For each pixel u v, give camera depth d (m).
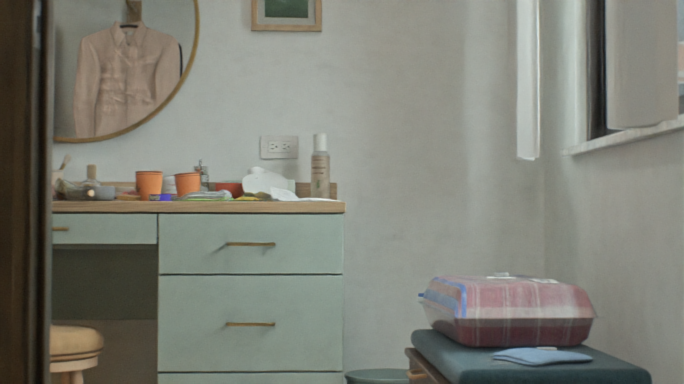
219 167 3.470
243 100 3.481
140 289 3.413
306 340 3.006
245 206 3.008
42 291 1.499
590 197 2.968
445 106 3.513
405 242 3.492
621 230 2.688
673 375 2.318
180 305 2.992
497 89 3.524
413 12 3.518
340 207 3.021
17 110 1.452
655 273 2.436
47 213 1.510
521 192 3.517
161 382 2.983
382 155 3.498
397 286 3.486
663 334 2.382
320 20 3.484
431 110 3.511
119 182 3.435
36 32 1.482
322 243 3.017
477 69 3.523
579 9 3.139
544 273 3.506
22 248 1.449
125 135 3.458
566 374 2.153
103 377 3.430
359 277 3.481
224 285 3.000
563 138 3.266
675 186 2.310
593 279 2.936
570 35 3.188
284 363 3.001
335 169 3.489
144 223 2.994
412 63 3.512
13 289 1.443
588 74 3.107
